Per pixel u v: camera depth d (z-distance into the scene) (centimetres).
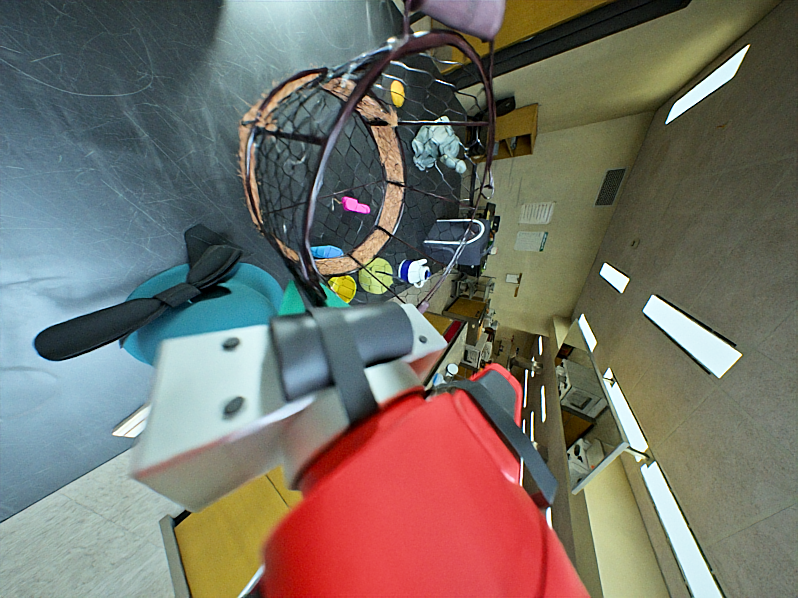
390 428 5.8
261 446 6.9
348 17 52.8
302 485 6.6
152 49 29.3
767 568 83.5
